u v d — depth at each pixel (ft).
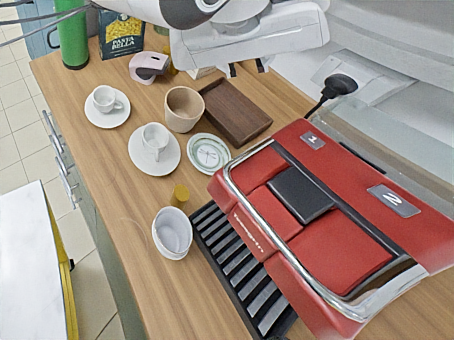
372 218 1.406
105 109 2.398
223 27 1.345
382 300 1.225
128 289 2.575
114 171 2.178
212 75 2.823
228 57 1.422
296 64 2.440
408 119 2.042
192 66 1.494
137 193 2.069
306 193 1.402
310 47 1.322
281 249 1.251
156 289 1.740
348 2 1.993
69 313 3.440
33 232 2.115
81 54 2.752
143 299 1.717
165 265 1.802
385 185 1.499
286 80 2.530
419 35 1.846
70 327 3.391
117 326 3.927
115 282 3.287
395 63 1.888
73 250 4.355
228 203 1.456
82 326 3.931
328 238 1.336
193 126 2.436
